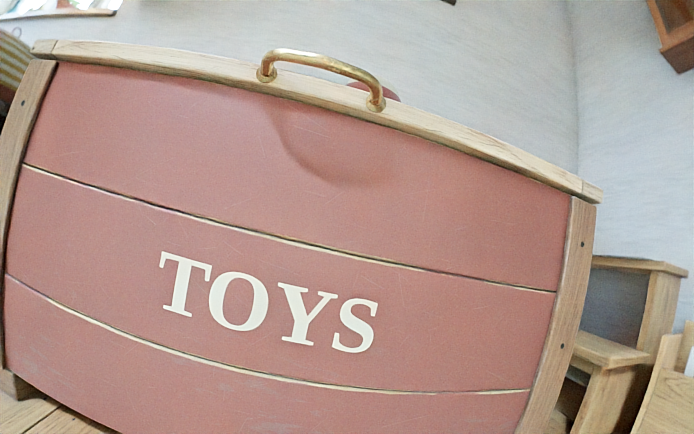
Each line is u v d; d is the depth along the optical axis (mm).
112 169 197
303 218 230
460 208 260
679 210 472
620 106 700
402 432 233
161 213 205
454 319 252
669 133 516
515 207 275
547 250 281
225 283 213
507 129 816
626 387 361
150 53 198
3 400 126
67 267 180
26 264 166
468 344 253
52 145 181
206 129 218
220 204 217
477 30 829
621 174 682
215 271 212
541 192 284
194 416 195
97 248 189
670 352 289
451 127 252
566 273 276
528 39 883
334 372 226
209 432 196
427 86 765
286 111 233
